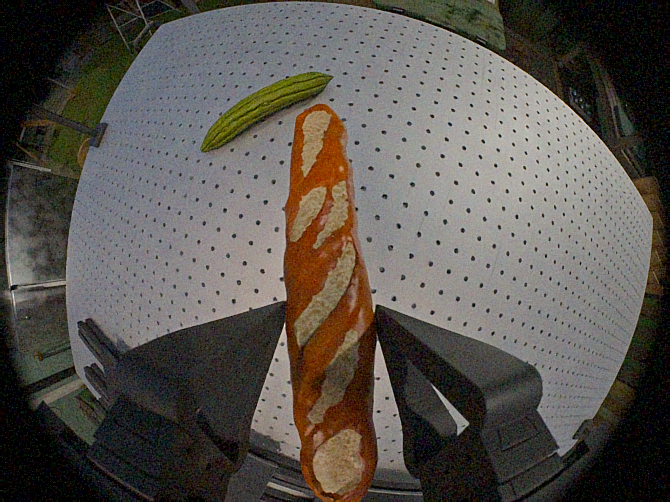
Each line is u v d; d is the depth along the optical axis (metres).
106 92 1.137
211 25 0.249
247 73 0.244
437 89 0.224
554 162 0.206
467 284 0.229
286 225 0.110
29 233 0.300
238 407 0.059
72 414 0.631
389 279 0.238
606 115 0.425
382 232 0.237
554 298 0.215
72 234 0.300
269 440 0.262
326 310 0.090
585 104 0.692
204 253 0.257
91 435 0.763
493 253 0.224
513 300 0.223
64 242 0.471
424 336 0.062
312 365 0.081
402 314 0.086
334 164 0.114
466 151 0.223
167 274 0.265
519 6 0.513
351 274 0.095
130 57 1.070
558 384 0.213
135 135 0.268
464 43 0.210
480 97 0.215
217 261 0.256
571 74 0.743
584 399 0.201
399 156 0.233
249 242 0.253
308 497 0.264
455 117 0.222
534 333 0.219
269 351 0.082
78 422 0.666
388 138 0.232
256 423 0.262
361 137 0.235
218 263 0.256
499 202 0.221
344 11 0.226
